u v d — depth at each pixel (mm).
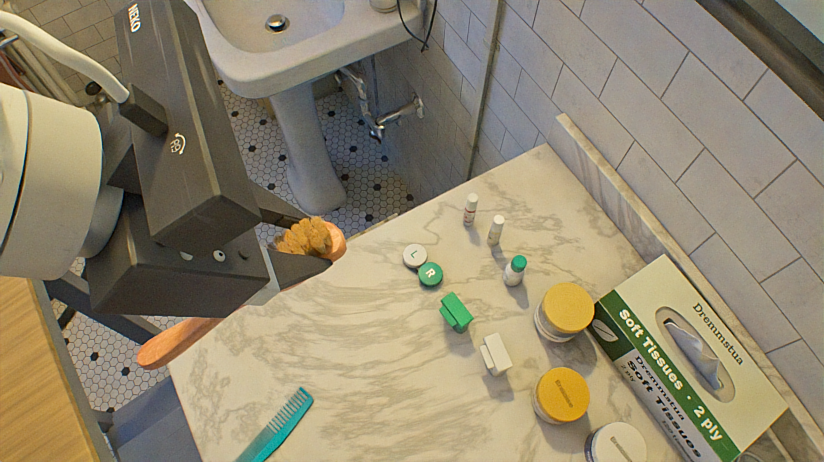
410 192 1734
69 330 1504
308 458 574
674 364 551
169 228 158
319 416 595
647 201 654
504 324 647
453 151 1197
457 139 1141
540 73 739
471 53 899
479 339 638
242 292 248
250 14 1156
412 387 611
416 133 1384
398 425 591
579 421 594
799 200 445
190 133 167
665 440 583
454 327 630
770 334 551
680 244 632
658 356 555
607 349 622
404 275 676
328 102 1911
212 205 157
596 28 591
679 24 481
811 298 477
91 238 197
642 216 651
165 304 225
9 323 599
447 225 710
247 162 1787
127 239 195
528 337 640
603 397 607
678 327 547
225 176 166
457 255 690
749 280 548
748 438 513
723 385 544
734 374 545
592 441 553
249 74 887
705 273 612
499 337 593
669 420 565
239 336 637
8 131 156
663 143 580
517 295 665
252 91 907
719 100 481
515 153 924
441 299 613
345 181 1754
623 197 666
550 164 758
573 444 583
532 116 814
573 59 657
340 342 635
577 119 711
